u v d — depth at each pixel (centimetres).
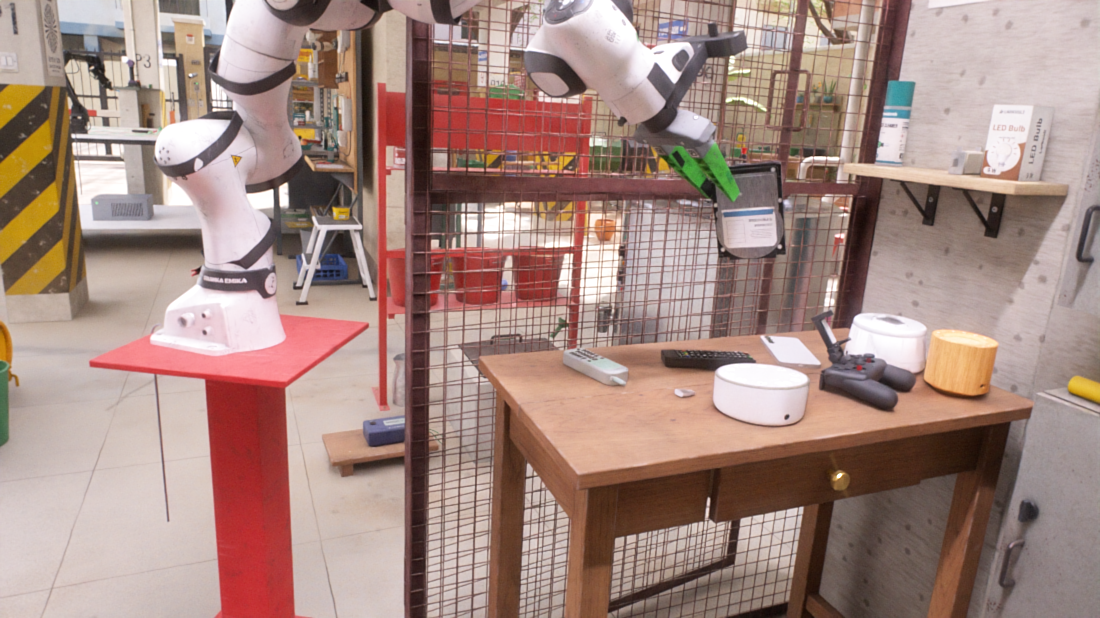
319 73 600.8
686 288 263.9
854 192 156.6
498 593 134.1
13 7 339.4
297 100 1255.5
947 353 119.9
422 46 116.6
